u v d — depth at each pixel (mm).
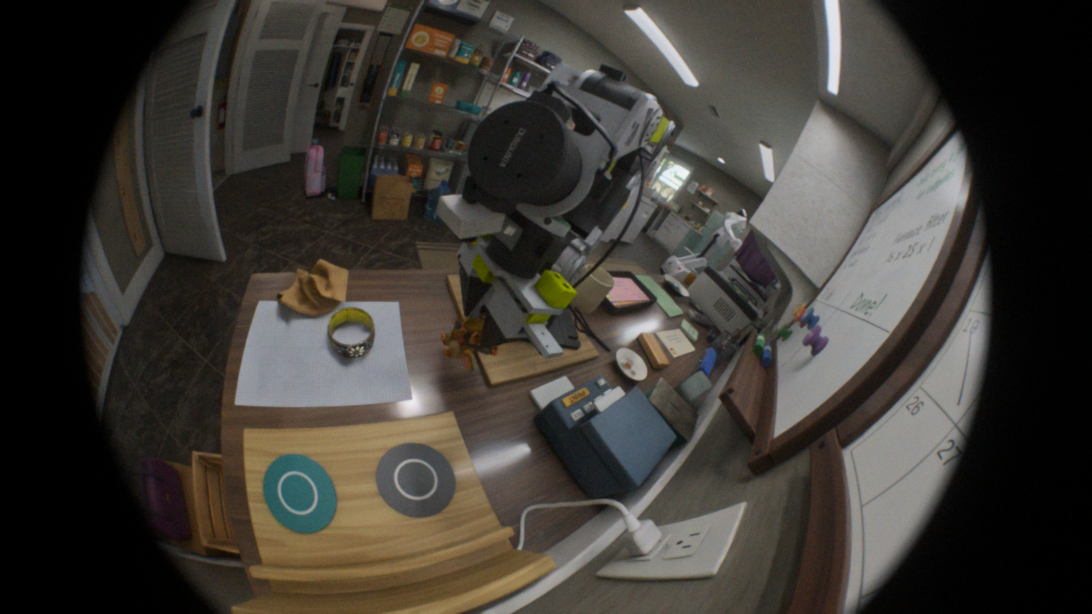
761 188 3356
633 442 257
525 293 215
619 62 2213
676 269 3383
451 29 1359
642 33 1345
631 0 920
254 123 1128
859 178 224
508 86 1874
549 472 285
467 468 237
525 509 230
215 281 681
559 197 160
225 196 1030
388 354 316
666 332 712
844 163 251
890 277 81
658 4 831
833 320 184
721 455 212
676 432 315
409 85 1389
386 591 88
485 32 1426
